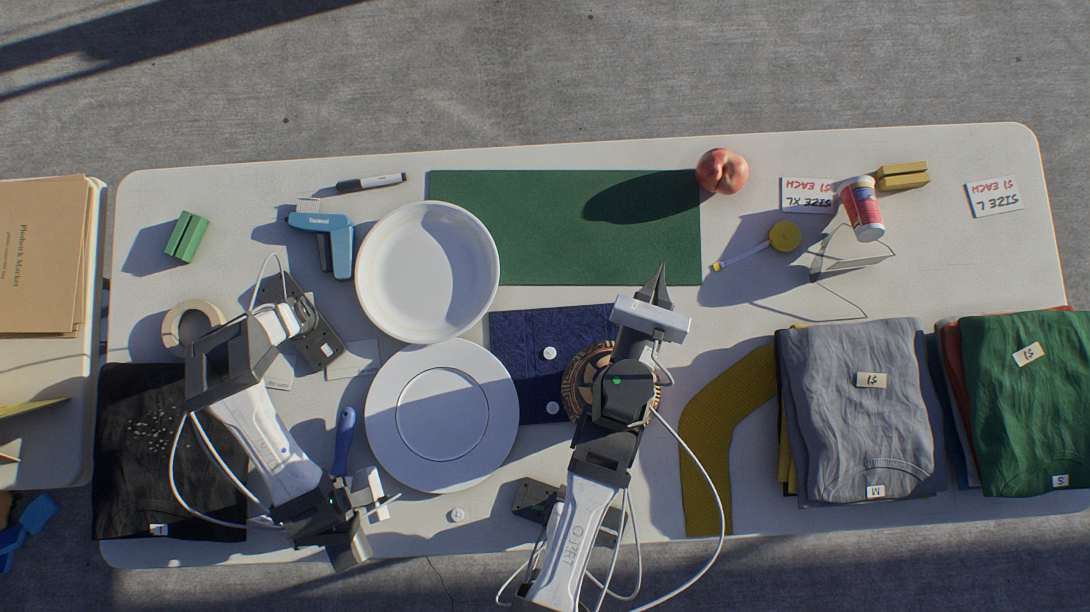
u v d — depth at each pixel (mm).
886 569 1946
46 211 1348
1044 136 2156
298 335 1290
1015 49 2206
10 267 1329
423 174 1369
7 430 1291
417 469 1260
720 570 1949
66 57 2222
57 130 2180
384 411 1278
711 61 2203
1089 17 2224
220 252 1346
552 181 1361
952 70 2194
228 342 909
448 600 1941
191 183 1370
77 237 1340
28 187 1356
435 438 1275
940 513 1257
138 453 1217
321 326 1308
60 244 1338
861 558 1952
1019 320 1194
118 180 2150
